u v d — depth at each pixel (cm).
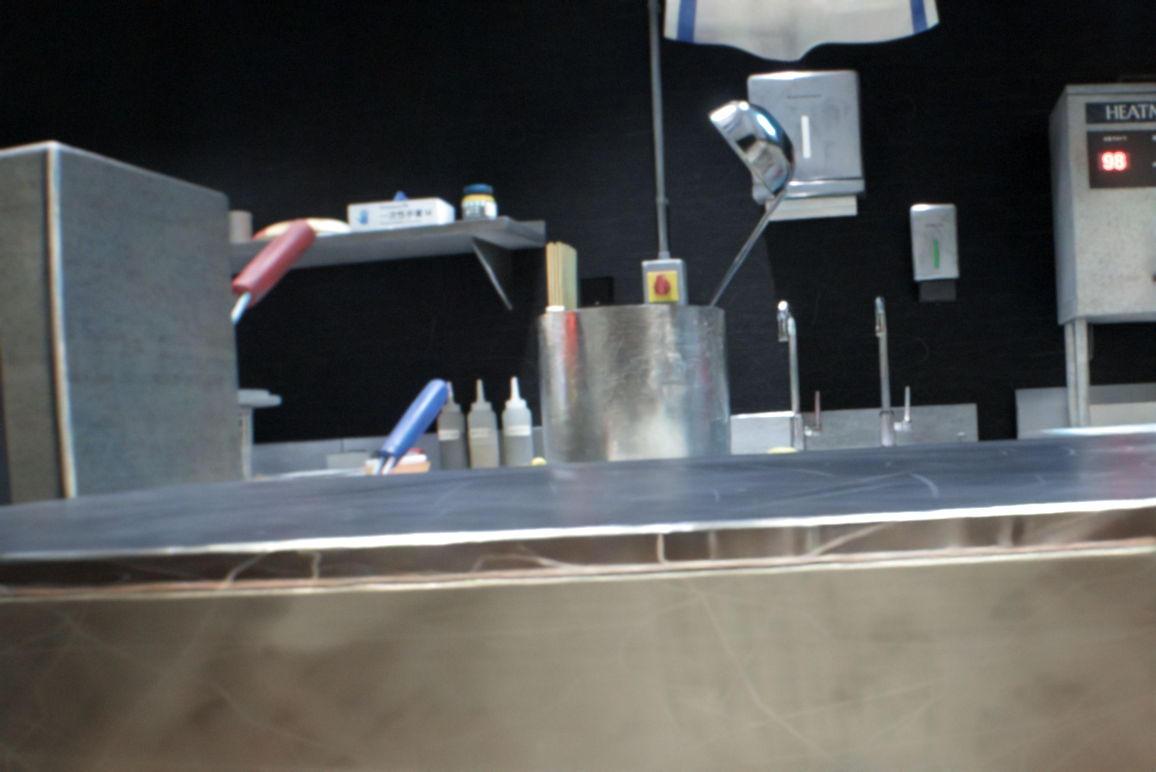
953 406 271.6
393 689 13.6
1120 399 270.6
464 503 19.1
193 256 43.5
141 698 13.5
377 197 266.1
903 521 13.5
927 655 13.7
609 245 268.6
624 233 268.5
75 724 13.5
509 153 266.2
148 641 13.4
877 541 13.6
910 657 13.7
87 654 13.4
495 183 266.7
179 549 13.4
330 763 13.6
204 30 261.4
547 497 19.5
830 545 13.5
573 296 70.3
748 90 266.6
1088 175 236.1
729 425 70.0
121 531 16.5
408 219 246.0
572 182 267.2
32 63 260.3
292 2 261.6
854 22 58.6
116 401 38.2
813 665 13.7
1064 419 269.8
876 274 270.7
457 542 13.4
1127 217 237.0
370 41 263.1
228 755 13.6
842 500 15.9
